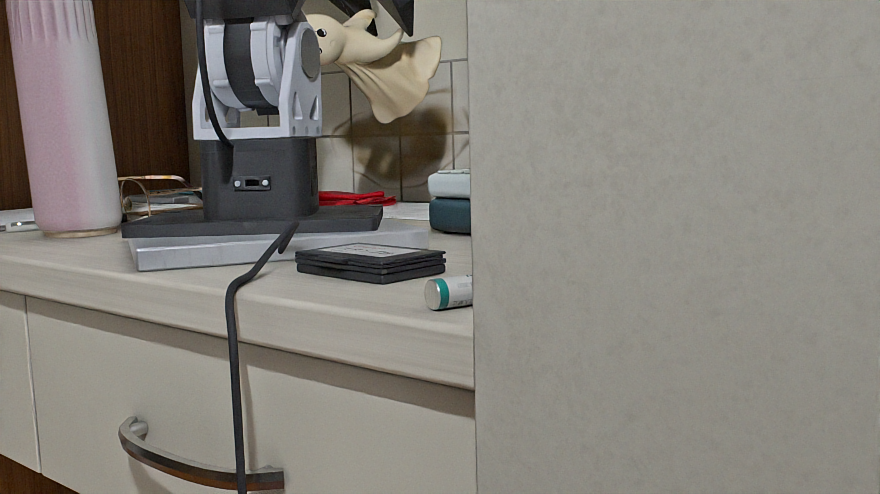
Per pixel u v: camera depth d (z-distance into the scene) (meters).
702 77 0.220
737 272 0.220
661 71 0.227
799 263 0.209
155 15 1.258
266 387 0.466
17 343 0.663
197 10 0.512
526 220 0.260
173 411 0.529
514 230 0.263
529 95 0.254
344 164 1.091
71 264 0.578
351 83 1.066
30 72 0.710
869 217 0.198
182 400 0.521
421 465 0.398
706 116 0.220
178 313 0.492
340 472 0.435
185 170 1.314
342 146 1.089
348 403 0.425
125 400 0.566
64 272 0.575
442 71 0.972
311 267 0.505
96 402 0.592
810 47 0.202
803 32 0.203
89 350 0.590
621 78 0.234
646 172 0.233
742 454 0.224
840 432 0.208
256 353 0.468
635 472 0.245
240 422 0.432
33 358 0.648
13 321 0.663
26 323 0.652
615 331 0.244
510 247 0.265
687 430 0.234
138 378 0.552
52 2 0.702
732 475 0.227
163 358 0.530
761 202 0.214
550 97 0.249
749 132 0.214
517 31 0.254
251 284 0.478
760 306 0.217
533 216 0.258
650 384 0.239
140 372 0.549
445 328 0.364
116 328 0.562
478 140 0.268
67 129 0.721
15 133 1.111
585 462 0.256
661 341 0.236
